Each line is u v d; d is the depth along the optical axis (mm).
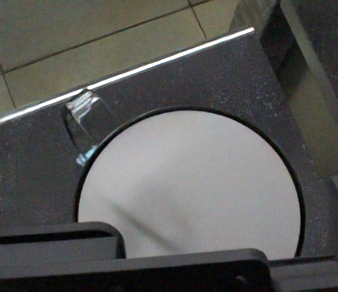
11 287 133
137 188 295
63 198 391
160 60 411
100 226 145
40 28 1344
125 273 132
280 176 303
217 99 407
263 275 132
